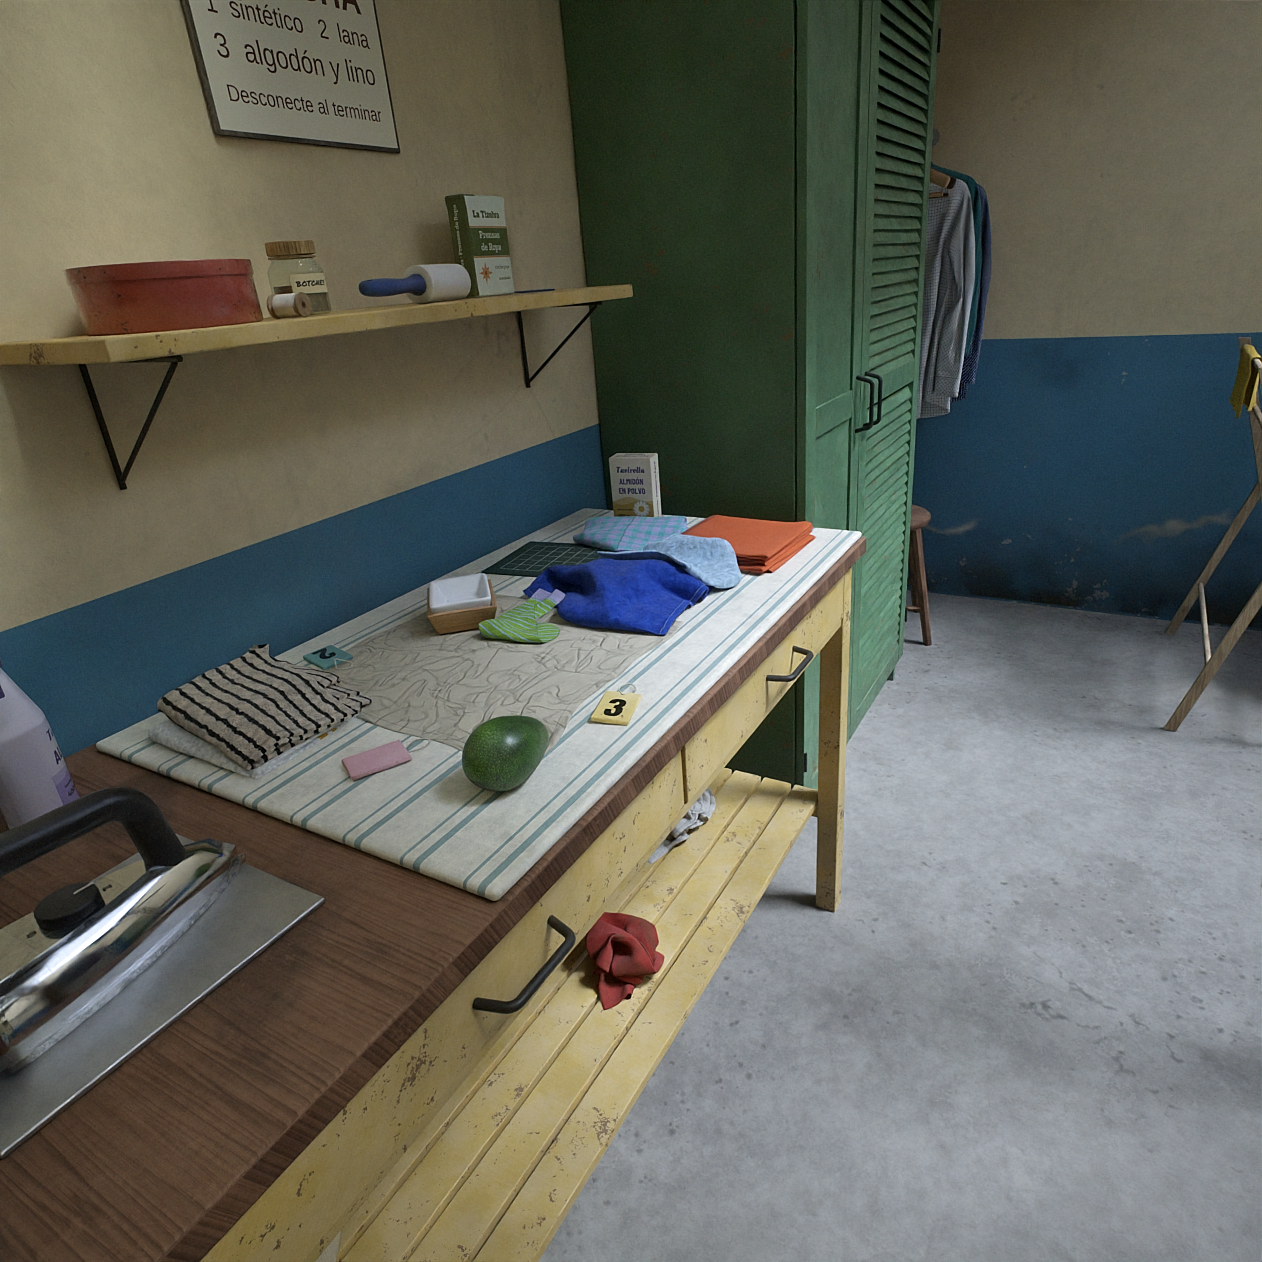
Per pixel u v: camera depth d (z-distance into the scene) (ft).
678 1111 4.630
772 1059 4.888
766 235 4.953
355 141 3.904
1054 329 9.399
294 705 3.103
